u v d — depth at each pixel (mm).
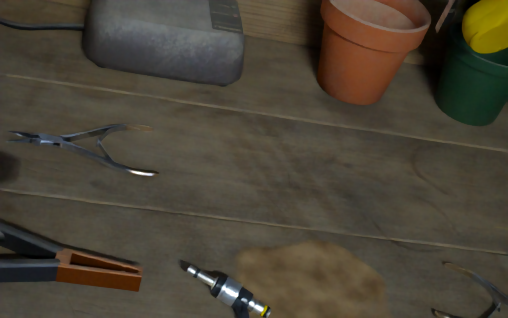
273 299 823
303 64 1171
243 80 1106
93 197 877
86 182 891
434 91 1198
